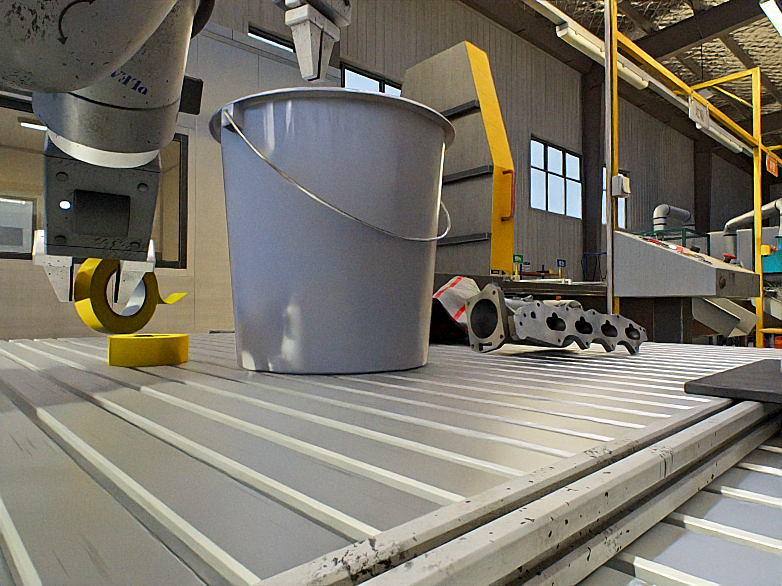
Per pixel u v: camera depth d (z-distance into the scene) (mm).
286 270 490
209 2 276
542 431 272
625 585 122
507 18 12656
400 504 171
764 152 4130
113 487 208
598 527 134
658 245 1706
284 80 3960
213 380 454
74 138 282
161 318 3331
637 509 146
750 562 133
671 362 605
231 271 550
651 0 13030
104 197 323
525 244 13431
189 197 3465
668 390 404
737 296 1690
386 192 497
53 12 168
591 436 265
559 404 346
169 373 500
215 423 289
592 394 387
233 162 521
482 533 103
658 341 1858
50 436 300
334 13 463
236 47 3702
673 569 129
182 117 3439
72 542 143
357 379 466
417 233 527
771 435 256
